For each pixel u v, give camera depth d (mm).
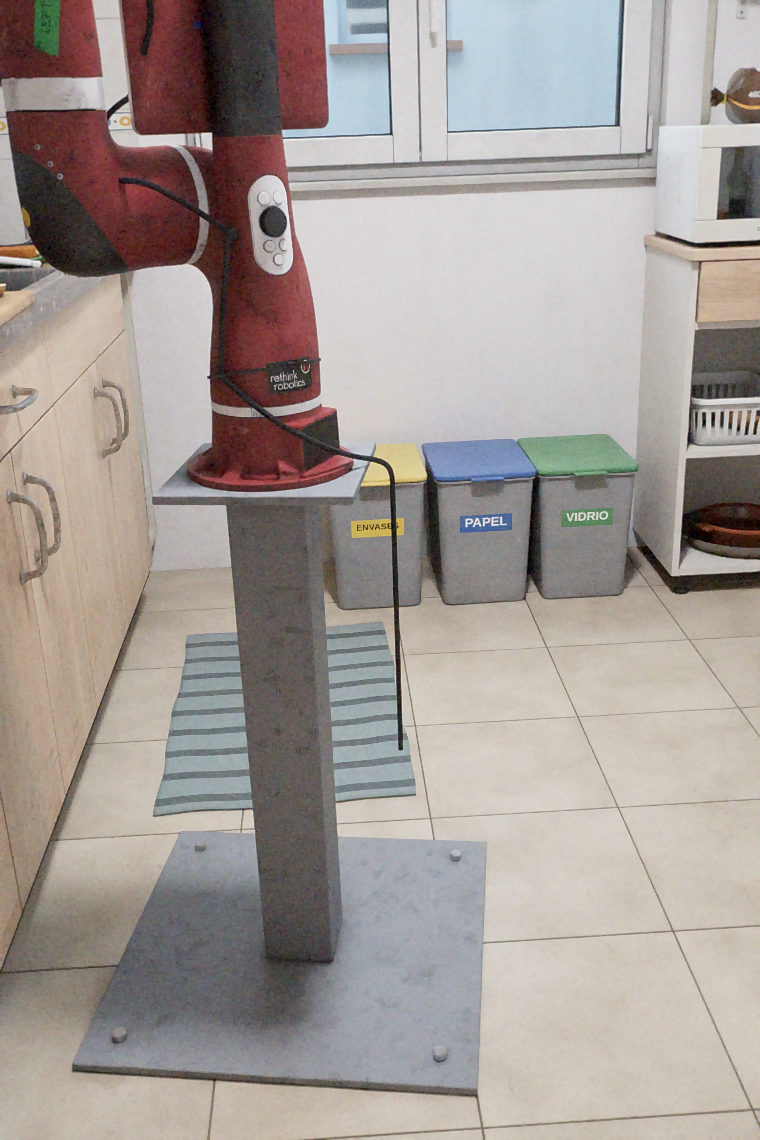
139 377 2981
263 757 1541
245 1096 1451
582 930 1724
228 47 1226
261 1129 1402
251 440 1356
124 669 2623
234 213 1289
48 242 1252
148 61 1221
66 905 1824
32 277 2288
